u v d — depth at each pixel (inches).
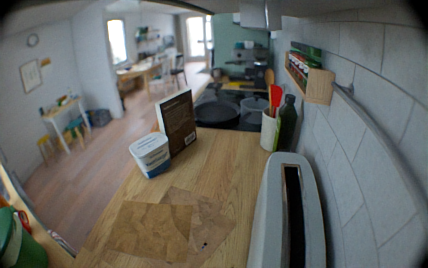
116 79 161.08
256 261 8.87
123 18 144.05
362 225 5.85
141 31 131.24
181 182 23.34
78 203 59.53
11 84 48.20
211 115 37.81
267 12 8.26
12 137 55.55
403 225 2.84
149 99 146.13
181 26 262.72
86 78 111.98
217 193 21.54
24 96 62.00
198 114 38.55
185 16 254.40
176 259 14.38
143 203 20.35
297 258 8.93
